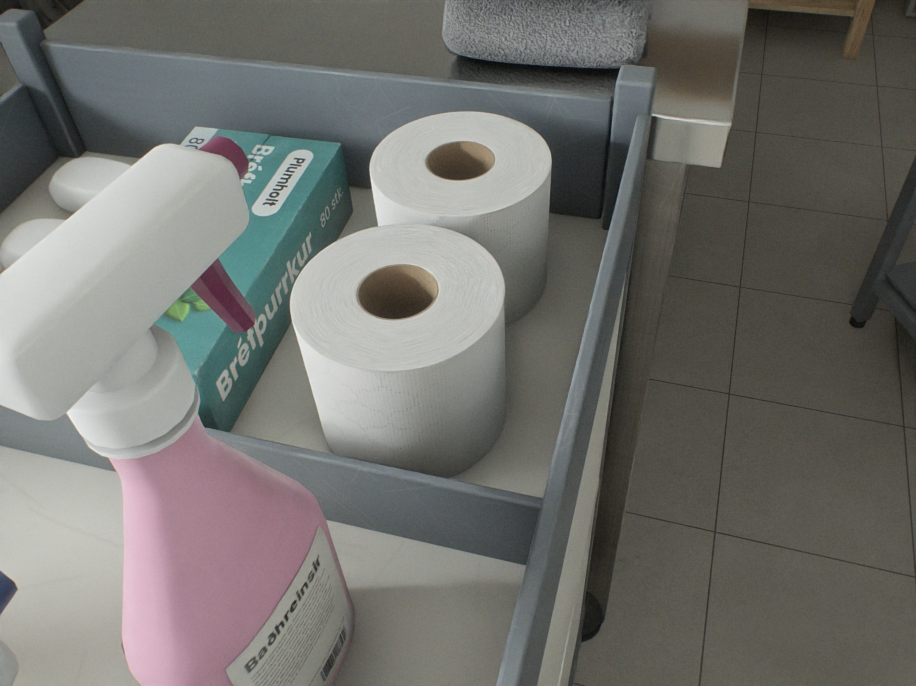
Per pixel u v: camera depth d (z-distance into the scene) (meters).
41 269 0.197
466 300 0.420
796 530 1.335
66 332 0.189
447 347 0.398
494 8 0.640
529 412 0.492
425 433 0.427
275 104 0.617
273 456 0.412
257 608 0.292
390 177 0.496
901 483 1.386
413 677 0.388
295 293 0.429
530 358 0.521
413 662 0.392
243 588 0.283
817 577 1.278
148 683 0.288
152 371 0.222
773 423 1.483
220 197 0.225
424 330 0.406
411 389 0.400
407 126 0.534
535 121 0.566
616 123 0.539
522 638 0.296
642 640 1.224
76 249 0.201
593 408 0.454
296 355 0.533
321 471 0.410
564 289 0.563
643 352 0.788
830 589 1.264
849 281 1.724
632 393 0.835
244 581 0.283
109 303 0.198
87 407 0.216
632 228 0.555
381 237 0.457
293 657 0.328
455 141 0.520
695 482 1.406
